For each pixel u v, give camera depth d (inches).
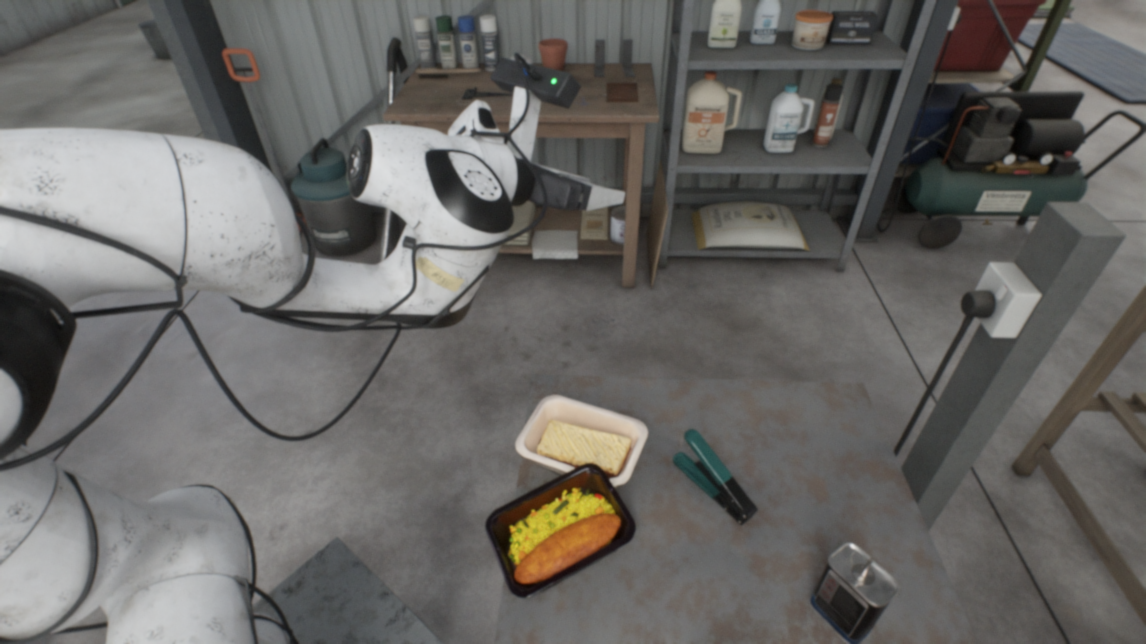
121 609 20.94
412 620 35.21
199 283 17.44
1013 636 62.59
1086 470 77.60
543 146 118.77
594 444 38.24
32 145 14.43
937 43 95.34
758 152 102.34
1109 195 129.42
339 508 74.94
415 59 109.18
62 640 63.80
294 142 119.89
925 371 91.15
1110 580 66.89
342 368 93.53
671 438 40.10
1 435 13.40
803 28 89.69
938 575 32.87
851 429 40.46
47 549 16.85
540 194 29.40
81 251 14.87
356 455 80.98
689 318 101.25
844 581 28.63
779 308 102.87
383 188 23.45
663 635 30.70
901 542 34.33
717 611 31.56
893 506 36.06
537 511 35.26
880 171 109.18
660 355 94.62
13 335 13.24
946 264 111.69
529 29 104.33
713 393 43.08
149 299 107.42
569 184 29.20
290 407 87.64
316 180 108.65
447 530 72.42
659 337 97.79
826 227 114.57
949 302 103.37
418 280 24.45
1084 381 66.91
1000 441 81.18
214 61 105.31
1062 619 63.82
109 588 18.44
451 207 22.62
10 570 16.24
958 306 102.53
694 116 98.26
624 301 104.96
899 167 129.00
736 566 33.38
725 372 91.60
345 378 91.89
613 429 39.80
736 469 38.18
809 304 103.55
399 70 107.65
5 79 194.64
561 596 32.26
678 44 94.56
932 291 105.72
